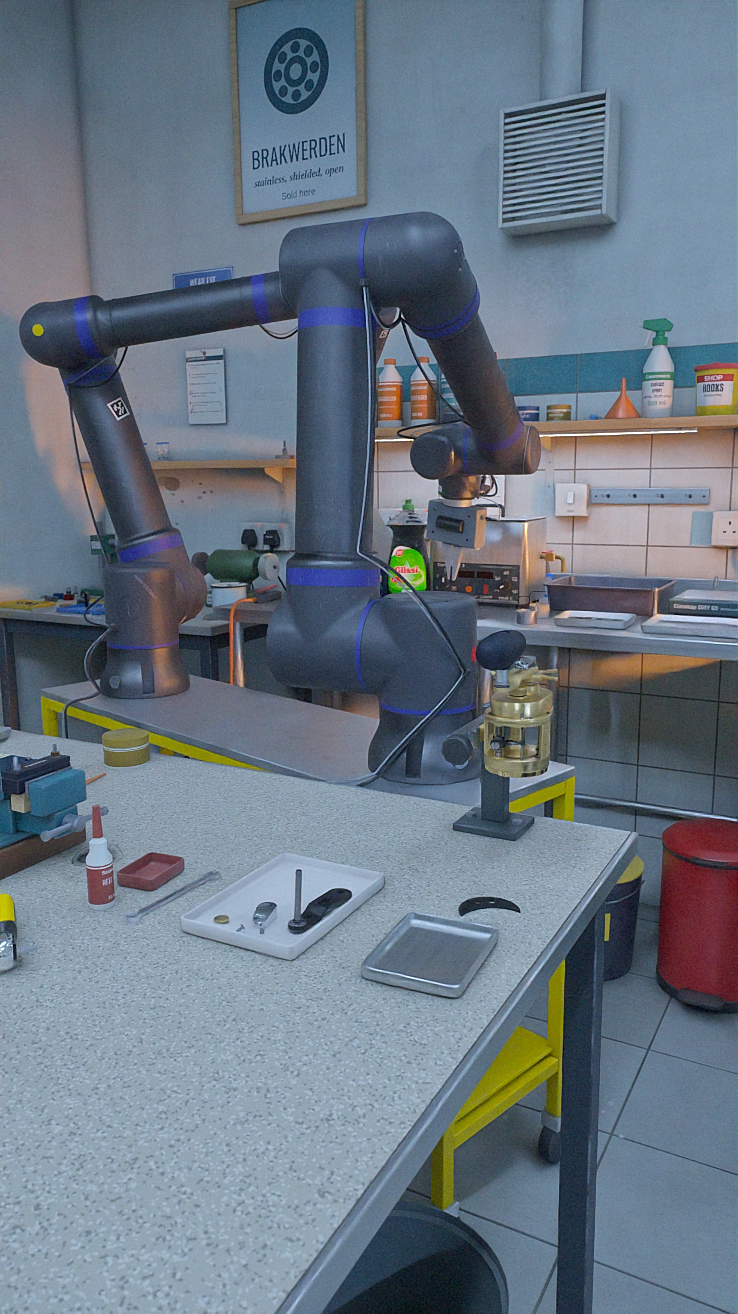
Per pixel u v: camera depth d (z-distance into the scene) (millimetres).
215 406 3132
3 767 1318
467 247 2661
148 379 3257
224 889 920
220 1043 697
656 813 2669
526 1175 1689
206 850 1052
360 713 3073
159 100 3055
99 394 2214
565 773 1581
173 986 775
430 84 2637
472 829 1089
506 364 2663
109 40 3108
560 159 2406
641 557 2573
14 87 2977
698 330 2416
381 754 1549
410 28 2638
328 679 1589
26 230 3055
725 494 2448
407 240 1454
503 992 760
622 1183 1669
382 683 1548
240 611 2483
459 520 2199
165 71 3028
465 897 929
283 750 1710
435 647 1494
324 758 1660
